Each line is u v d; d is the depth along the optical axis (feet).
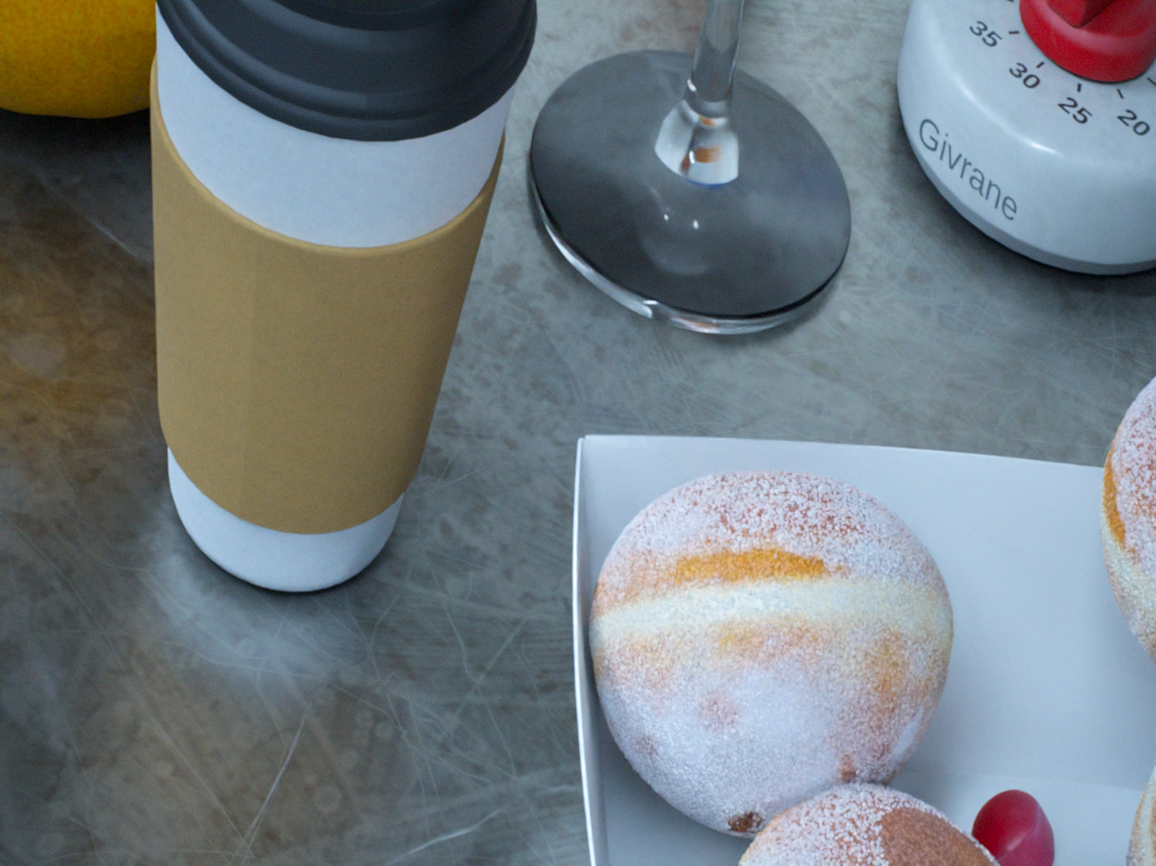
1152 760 1.995
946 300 2.247
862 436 2.149
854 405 2.166
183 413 1.908
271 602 1.966
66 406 2.033
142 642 1.929
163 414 1.942
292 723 1.912
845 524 1.757
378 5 1.748
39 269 2.103
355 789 1.891
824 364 2.185
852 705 1.741
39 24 2.058
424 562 2.009
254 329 1.829
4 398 2.028
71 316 2.082
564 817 1.907
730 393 2.151
